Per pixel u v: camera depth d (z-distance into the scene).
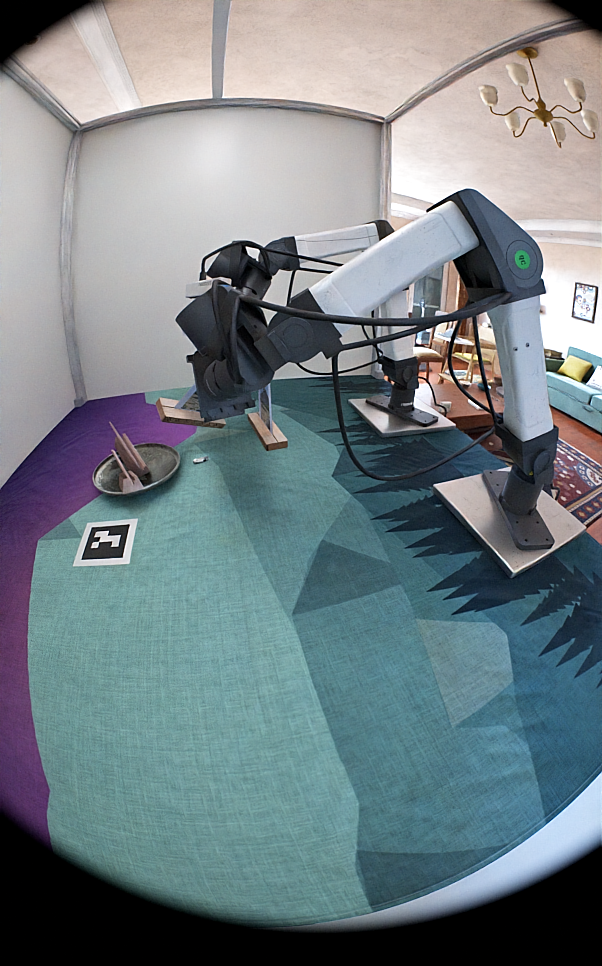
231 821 0.093
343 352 1.084
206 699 0.201
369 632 0.281
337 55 0.776
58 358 0.705
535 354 0.303
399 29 0.471
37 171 0.338
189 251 0.784
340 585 0.339
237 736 0.172
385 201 0.831
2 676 0.129
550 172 1.613
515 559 0.342
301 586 0.336
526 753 0.127
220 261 0.475
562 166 1.399
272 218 0.805
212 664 0.236
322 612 0.305
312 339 0.285
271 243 0.485
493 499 0.462
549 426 0.337
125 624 0.256
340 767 0.151
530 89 0.638
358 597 0.323
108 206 0.618
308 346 0.288
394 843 0.075
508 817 0.070
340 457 0.604
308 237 0.505
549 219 2.850
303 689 0.222
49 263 0.564
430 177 2.708
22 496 0.409
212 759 0.147
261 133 0.642
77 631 0.227
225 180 0.701
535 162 1.559
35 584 0.261
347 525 0.434
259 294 0.524
